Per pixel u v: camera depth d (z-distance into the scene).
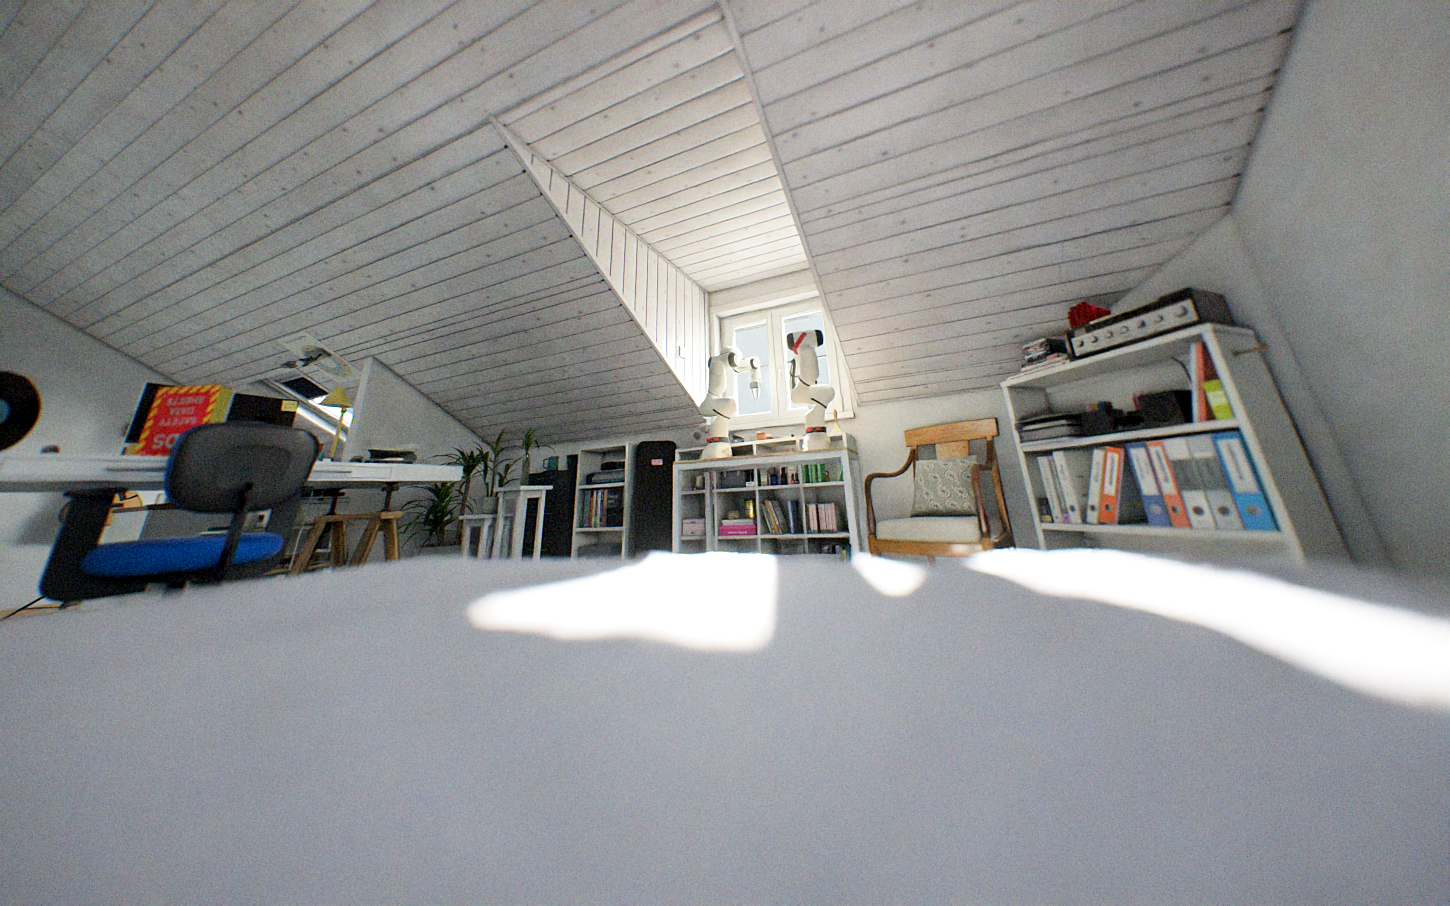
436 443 3.660
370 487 2.669
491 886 0.116
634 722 0.199
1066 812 0.125
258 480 1.719
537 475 3.461
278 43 1.823
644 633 0.325
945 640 0.273
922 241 2.036
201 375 3.947
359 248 2.574
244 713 0.235
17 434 1.525
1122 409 1.861
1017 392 2.221
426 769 0.168
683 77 1.775
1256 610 0.297
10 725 0.232
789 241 2.982
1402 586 0.347
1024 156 1.721
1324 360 1.460
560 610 0.410
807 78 1.640
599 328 2.772
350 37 1.767
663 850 0.125
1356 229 1.285
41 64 2.041
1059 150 1.692
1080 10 1.400
